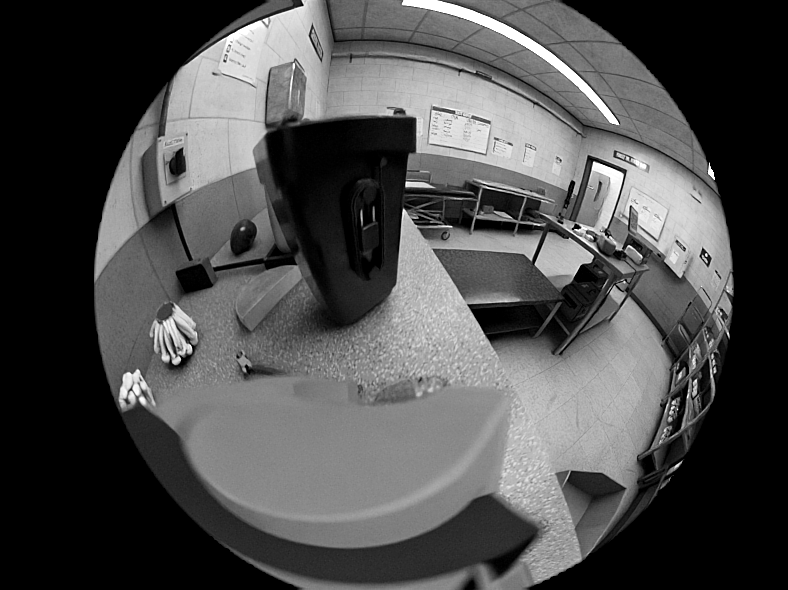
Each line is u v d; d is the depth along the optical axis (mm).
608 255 817
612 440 576
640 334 1390
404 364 216
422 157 2393
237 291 271
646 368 970
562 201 3373
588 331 1457
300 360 200
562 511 59
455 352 233
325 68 1063
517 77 1549
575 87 1014
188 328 148
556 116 2043
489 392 55
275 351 201
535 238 3262
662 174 832
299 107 607
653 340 1273
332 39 800
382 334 246
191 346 151
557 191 3179
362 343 232
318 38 518
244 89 247
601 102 893
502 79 1621
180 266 215
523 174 2831
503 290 1118
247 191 528
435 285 335
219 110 195
